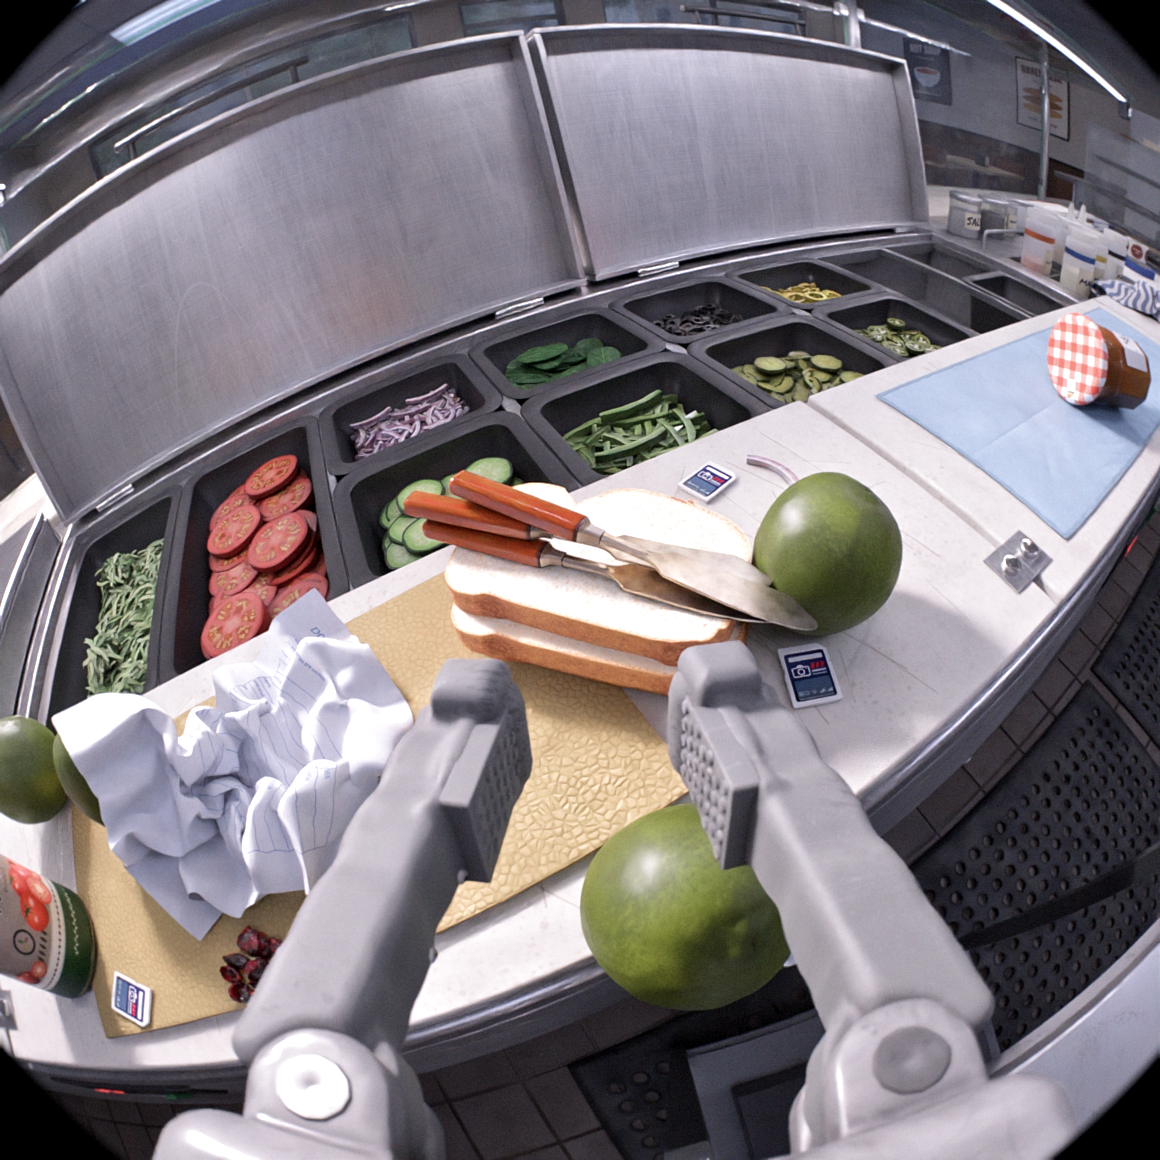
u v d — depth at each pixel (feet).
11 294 1.131
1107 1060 0.276
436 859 0.269
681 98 1.902
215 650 1.207
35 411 1.415
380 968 0.194
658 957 0.417
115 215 1.250
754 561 0.828
